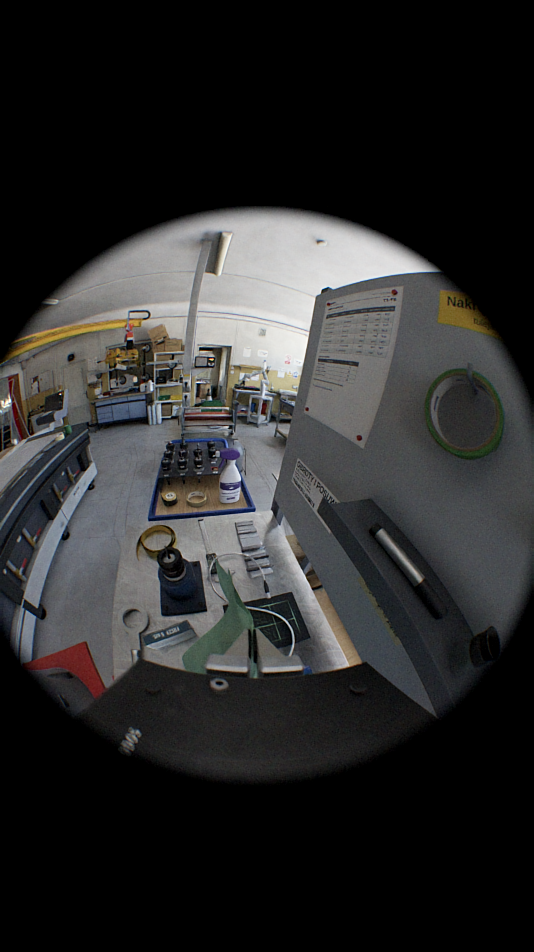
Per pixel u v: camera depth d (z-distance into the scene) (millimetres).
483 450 79
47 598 715
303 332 3889
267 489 2376
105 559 1217
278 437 4062
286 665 57
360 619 276
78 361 2527
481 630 66
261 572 459
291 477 520
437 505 158
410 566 146
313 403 380
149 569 424
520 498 52
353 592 302
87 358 2595
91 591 959
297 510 502
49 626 562
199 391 7420
